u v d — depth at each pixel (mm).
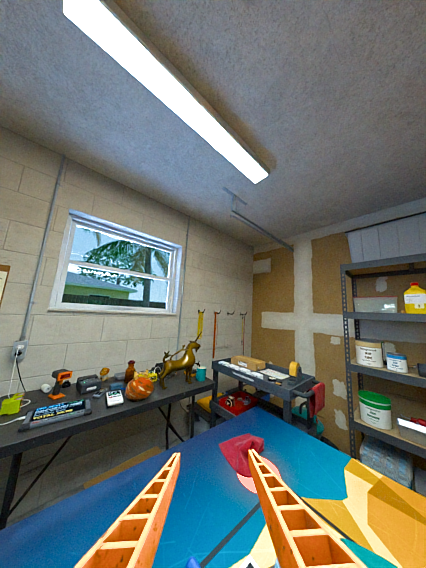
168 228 1921
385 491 620
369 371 1347
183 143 1205
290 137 1125
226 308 2427
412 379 1185
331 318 1988
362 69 803
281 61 792
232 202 1678
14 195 1169
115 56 763
